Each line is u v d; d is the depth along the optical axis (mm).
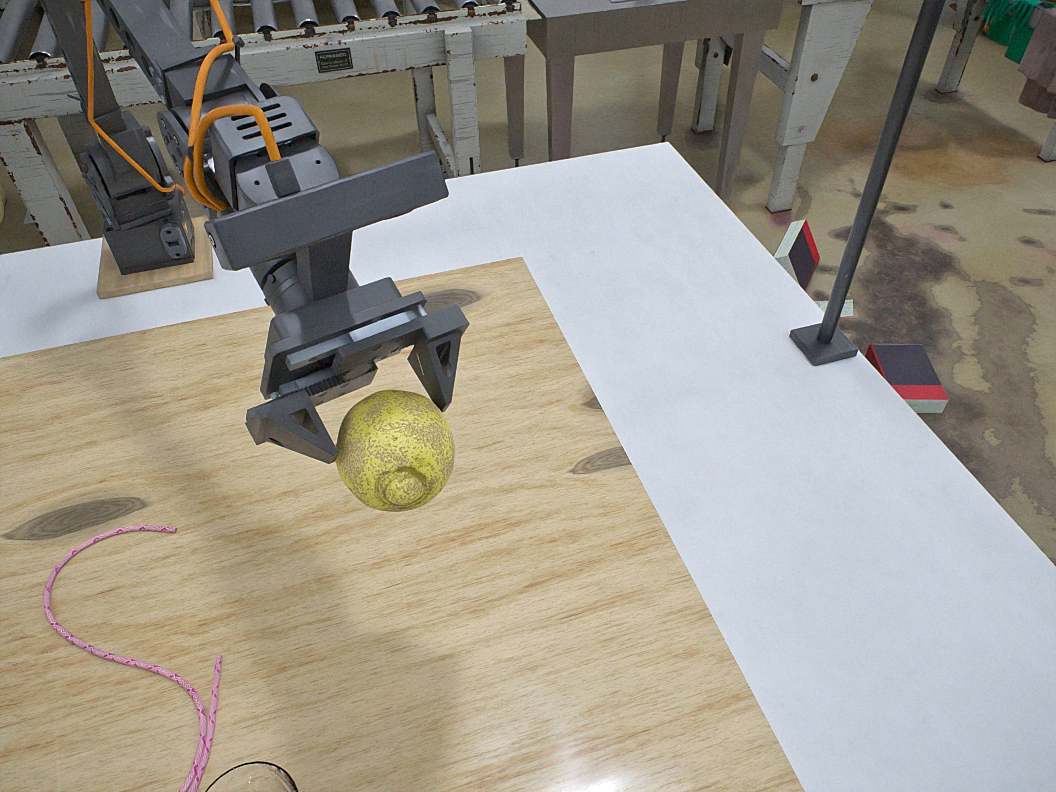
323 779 633
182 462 868
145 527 801
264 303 1064
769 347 993
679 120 2986
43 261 1137
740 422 903
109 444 887
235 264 390
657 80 3235
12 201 2623
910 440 882
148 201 1048
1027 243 2402
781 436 888
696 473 851
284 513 818
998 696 676
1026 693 678
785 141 2350
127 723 666
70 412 923
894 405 920
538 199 1242
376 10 1820
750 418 908
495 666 699
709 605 740
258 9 1785
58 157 2829
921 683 685
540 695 680
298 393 486
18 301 1072
